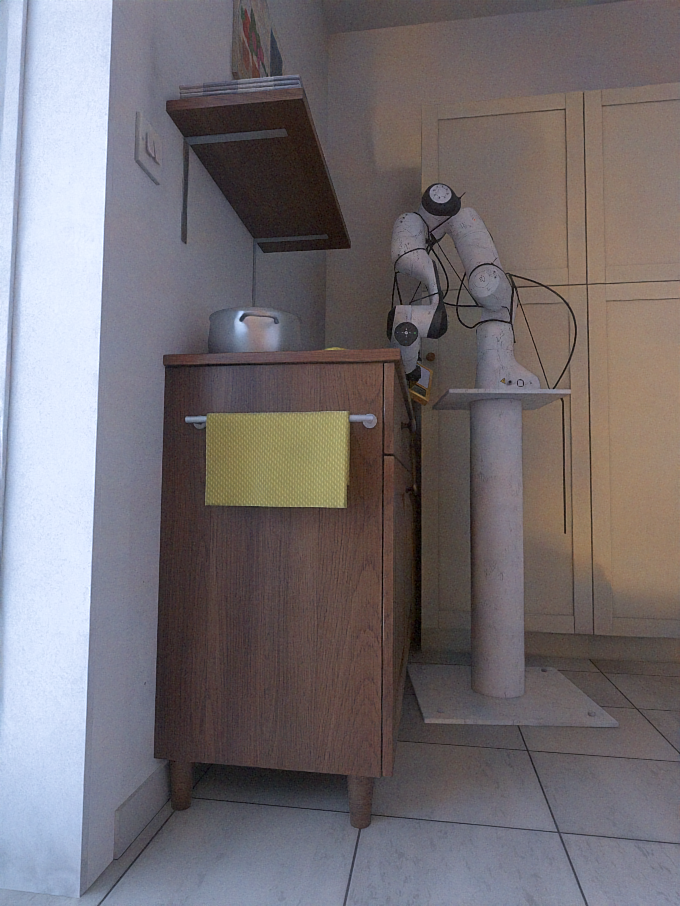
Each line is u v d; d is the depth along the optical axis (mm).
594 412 2184
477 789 1217
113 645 975
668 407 2153
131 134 1034
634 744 1446
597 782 1252
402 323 1758
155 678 1124
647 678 1970
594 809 1144
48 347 948
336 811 1128
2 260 959
